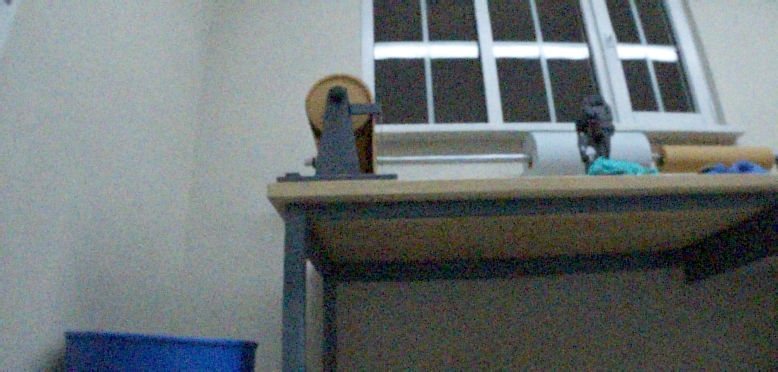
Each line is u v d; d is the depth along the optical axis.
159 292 1.519
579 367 1.608
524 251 1.551
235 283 1.707
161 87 1.563
